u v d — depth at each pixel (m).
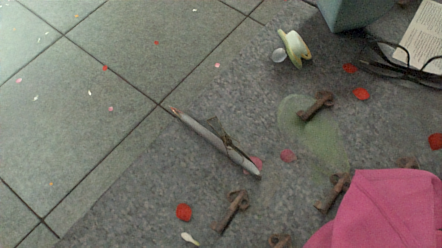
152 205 0.406
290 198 0.405
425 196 0.383
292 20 0.525
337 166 0.421
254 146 0.436
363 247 0.359
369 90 0.467
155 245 0.386
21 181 1.272
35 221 1.206
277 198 0.406
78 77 1.471
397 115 0.449
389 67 0.476
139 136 1.340
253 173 0.411
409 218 0.375
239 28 1.565
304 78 0.479
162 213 0.402
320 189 0.409
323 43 0.504
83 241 0.390
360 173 0.411
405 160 0.417
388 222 0.372
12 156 1.318
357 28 0.519
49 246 1.167
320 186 0.411
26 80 1.472
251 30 1.558
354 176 0.399
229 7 1.624
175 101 1.405
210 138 0.432
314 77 0.479
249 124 0.450
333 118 0.450
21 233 1.188
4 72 1.494
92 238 0.391
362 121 0.447
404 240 0.363
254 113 0.457
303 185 0.412
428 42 0.498
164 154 0.434
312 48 0.501
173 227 0.394
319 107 0.451
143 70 1.478
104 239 0.391
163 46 1.532
